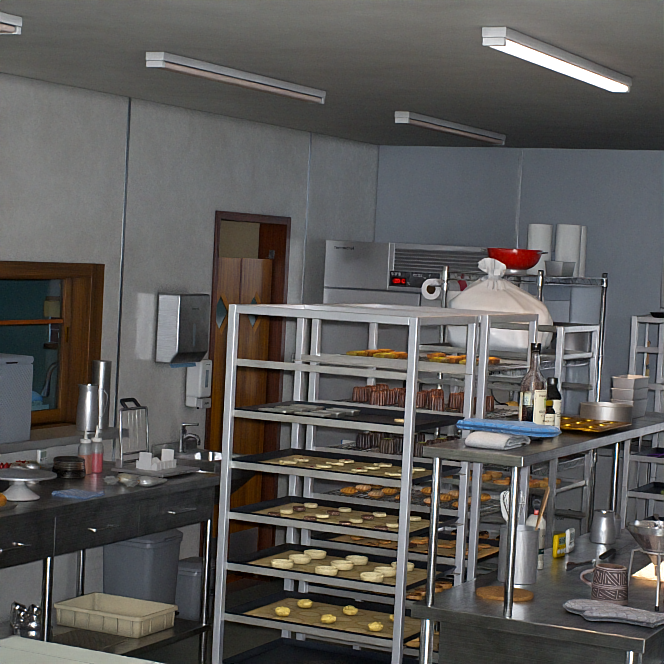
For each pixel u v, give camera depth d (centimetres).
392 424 482.6
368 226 1009.9
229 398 502.7
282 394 923.4
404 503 477.4
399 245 924.3
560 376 627.2
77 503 626.7
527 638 463.9
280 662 519.0
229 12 478.3
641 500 882.7
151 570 755.7
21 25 510.7
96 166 752.8
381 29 497.7
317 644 539.6
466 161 991.1
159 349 804.6
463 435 516.8
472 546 527.5
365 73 620.0
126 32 535.5
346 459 524.8
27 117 705.5
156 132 794.8
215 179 846.3
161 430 816.5
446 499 553.0
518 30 484.9
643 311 944.6
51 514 612.4
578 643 451.9
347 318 484.4
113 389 776.9
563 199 964.6
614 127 801.5
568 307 960.4
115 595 731.2
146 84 705.9
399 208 1011.3
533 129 838.0
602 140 887.1
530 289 901.6
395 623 479.4
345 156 975.9
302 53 567.8
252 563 514.5
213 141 842.0
